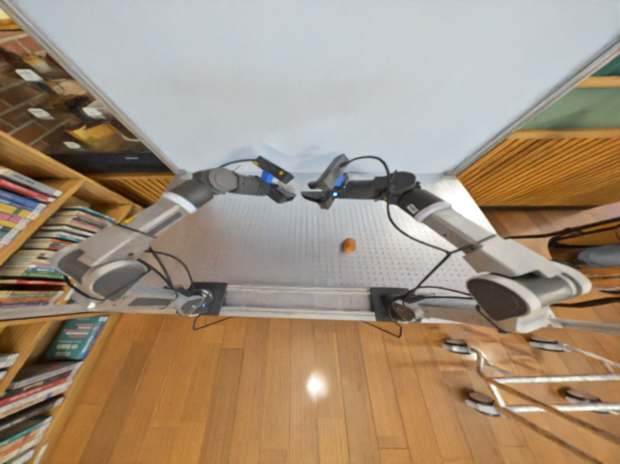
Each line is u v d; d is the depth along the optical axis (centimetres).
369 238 71.7
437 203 27.2
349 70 51.5
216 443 84.8
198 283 60.1
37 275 80.4
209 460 81.9
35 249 86.7
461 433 85.2
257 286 59.7
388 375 97.8
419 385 95.2
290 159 86.8
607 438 46.9
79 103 90.8
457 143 75.0
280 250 69.3
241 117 66.4
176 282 62.9
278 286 61.4
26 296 76.9
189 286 60.4
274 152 82.7
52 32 45.5
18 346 76.5
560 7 39.3
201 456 82.6
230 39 45.8
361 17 41.6
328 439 84.8
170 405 92.5
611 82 61.1
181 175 96.2
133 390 96.2
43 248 84.6
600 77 63.1
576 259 83.9
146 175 110.1
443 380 96.2
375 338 107.6
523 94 56.3
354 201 83.2
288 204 82.9
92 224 102.6
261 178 42.2
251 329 111.5
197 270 65.3
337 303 58.0
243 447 83.9
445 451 82.1
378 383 96.0
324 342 106.9
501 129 68.2
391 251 68.2
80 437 86.7
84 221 99.2
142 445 84.8
